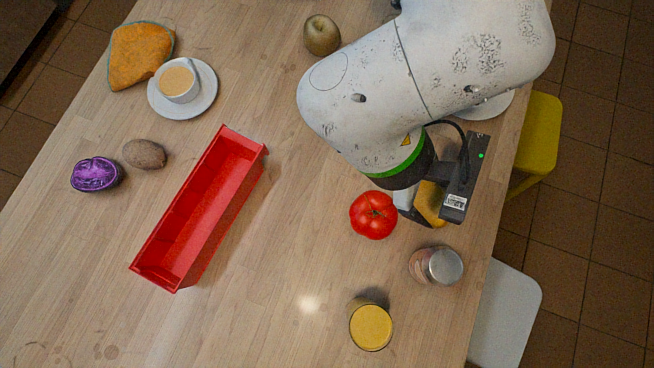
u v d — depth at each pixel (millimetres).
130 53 703
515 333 835
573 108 1724
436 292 609
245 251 624
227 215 596
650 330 1450
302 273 615
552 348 1425
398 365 577
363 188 659
